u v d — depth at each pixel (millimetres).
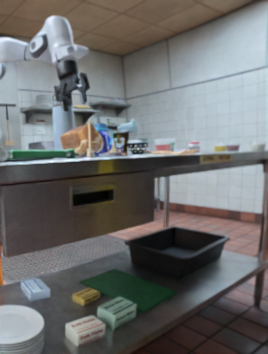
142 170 733
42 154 709
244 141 2946
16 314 946
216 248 1366
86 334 868
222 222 3087
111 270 1431
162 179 4104
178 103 3689
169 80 3758
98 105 4158
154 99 4052
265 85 2689
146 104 4204
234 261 1359
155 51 3887
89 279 1352
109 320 942
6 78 3634
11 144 3642
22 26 3364
